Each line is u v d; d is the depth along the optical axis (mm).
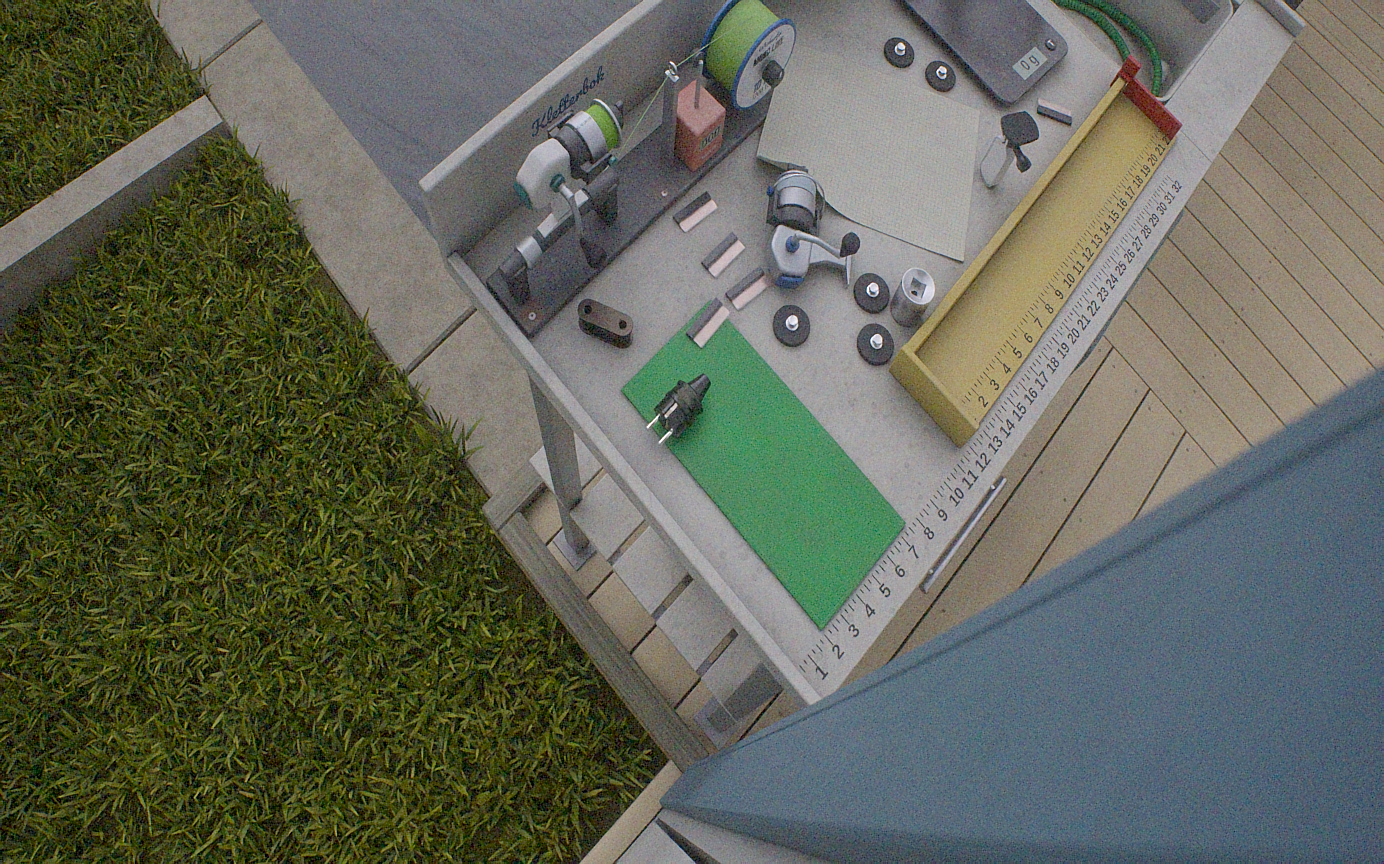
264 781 1654
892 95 1039
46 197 1973
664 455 872
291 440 1917
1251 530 119
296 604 1812
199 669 1725
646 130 994
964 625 279
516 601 1830
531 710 1767
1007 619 233
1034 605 216
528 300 901
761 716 1679
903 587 847
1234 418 1968
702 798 726
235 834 1633
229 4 2322
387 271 2075
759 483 866
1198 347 2023
